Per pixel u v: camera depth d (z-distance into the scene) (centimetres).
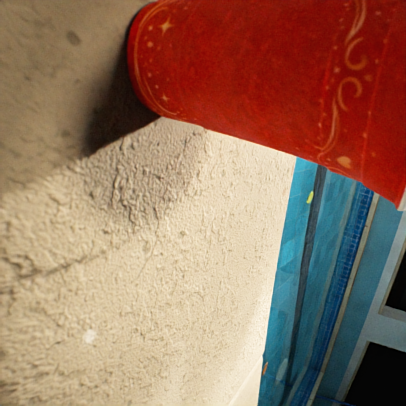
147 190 12.4
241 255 25.5
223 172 18.5
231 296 25.9
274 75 7.0
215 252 20.9
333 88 6.7
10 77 5.9
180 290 17.7
